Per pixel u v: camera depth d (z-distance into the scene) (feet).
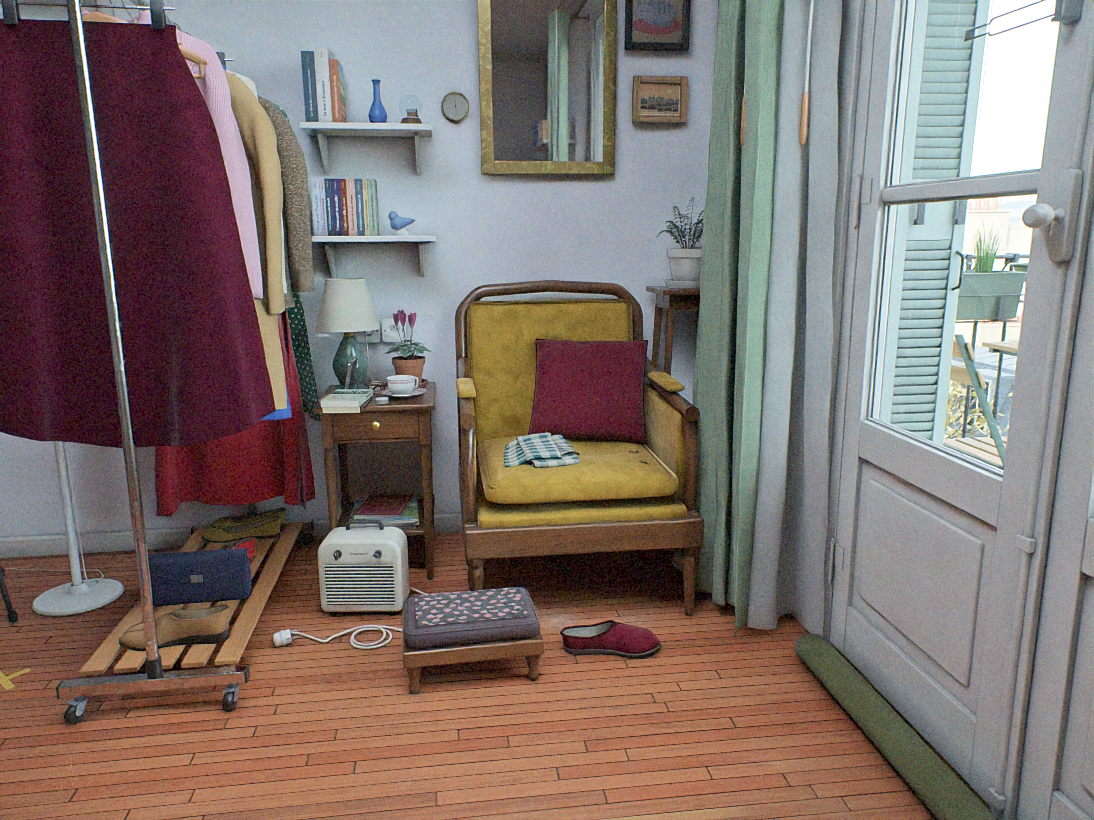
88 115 5.262
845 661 6.445
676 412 7.749
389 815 5.061
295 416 8.463
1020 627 4.627
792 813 5.060
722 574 7.485
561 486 7.233
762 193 6.580
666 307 8.968
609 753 5.640
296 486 8.593
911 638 5.859
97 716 6.145
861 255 6.325
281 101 8.639
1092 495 4.187
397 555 7.541
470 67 8.815
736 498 6.882
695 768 5.480
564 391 8.518
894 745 5.433
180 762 5.594
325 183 8.400
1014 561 4.744
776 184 6.606
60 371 5.819
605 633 6.914
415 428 8.114
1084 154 4.085
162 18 5.360
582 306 9.175
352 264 9.075
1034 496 4.467
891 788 5.287
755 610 7.365
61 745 5.805
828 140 6.579
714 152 7.033
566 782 5.346
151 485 9.288
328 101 8.180
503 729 5.918
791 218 6.569
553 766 5.506
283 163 7.670
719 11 6.780
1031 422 4.568
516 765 5.519
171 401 5.898
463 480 7.255
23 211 5.477
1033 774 4.670
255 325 5.902
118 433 5.941
